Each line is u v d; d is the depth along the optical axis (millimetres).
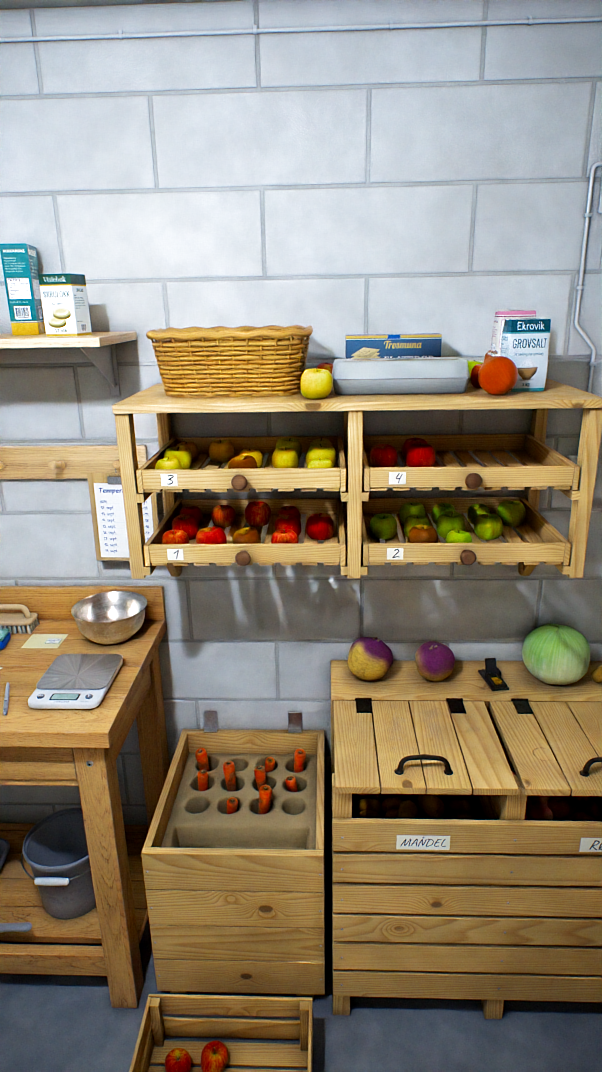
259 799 1863
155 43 1509
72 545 1911
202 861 1624
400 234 1617
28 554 1925
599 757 1486
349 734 1653
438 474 1416
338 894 1590
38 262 1669
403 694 1816
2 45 1521
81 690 1568
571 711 1731
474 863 1545
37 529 1899
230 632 1982
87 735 1447
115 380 1751
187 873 1638
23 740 1458
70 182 1608
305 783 1973
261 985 1751
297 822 1810
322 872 1621
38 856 1898
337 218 1611
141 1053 1555
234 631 1981
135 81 1535
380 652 1830
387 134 1550
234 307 1686
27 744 1461
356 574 1496
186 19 1492
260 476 1431
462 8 1467
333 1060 1640
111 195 1613
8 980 1849
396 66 1506
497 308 1664
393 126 1545
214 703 2063
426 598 1924
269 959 1720
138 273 1668
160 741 2031
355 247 1631
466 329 1682
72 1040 1695
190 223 1627
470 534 1652
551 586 1897
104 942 1695
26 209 1630
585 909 1577
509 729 1660
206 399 1441
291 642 1988
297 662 2006
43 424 1801
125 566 1926
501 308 1663
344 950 1647
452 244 1620
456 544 1465
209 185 1599
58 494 1863
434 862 1548
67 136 1576
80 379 1758
